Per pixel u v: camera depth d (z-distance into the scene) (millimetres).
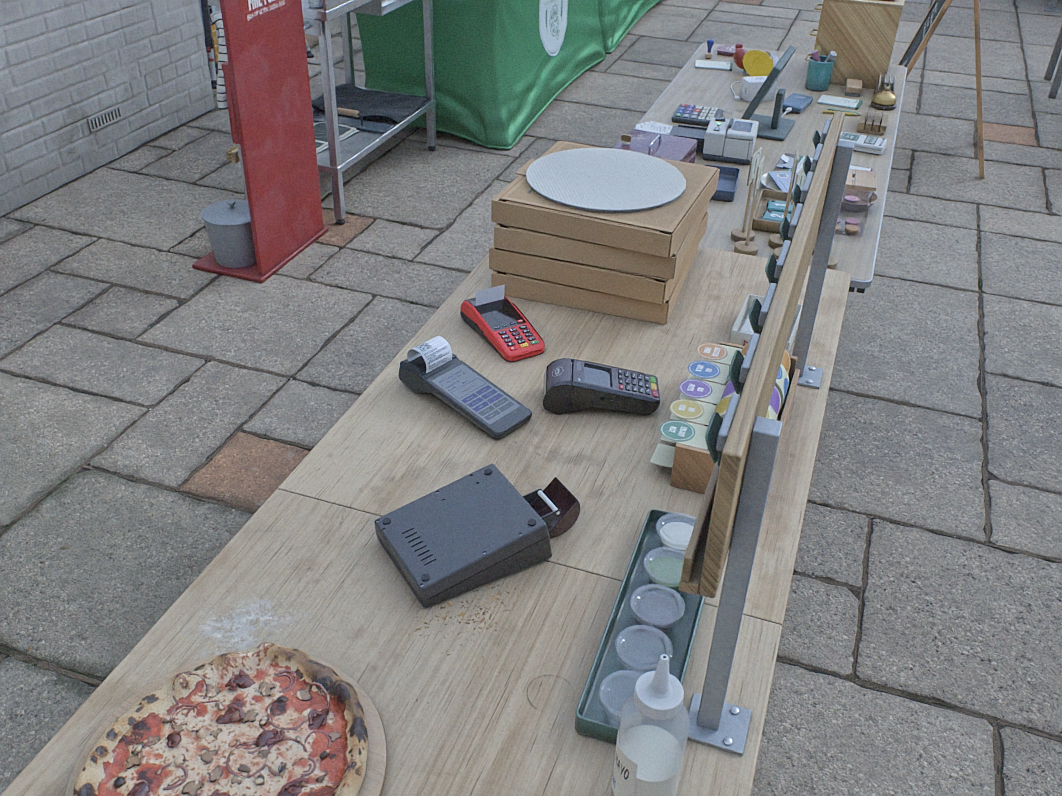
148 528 2613
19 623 2337
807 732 2155
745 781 1040
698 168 1939
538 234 1791
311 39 6401
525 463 1463
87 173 4519
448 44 4691
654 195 1800
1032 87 6016
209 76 5172
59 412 3018
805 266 1312
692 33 6844
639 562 1295
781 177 2693
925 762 2106
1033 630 2422
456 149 4918
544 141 5047
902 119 5486
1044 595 2521
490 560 1237
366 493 1396
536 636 1191
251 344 3371
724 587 972
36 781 1016
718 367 1563
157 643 1165
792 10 7431
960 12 7502
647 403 1549
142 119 4769
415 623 1202
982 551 2645
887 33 3325
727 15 7258
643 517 1373
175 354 3304
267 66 3478
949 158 5017
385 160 4768
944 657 2341
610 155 1957
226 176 4541
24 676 2214
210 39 5429
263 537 1317
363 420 1538
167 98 4907
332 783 1003
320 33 3704
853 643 2367
